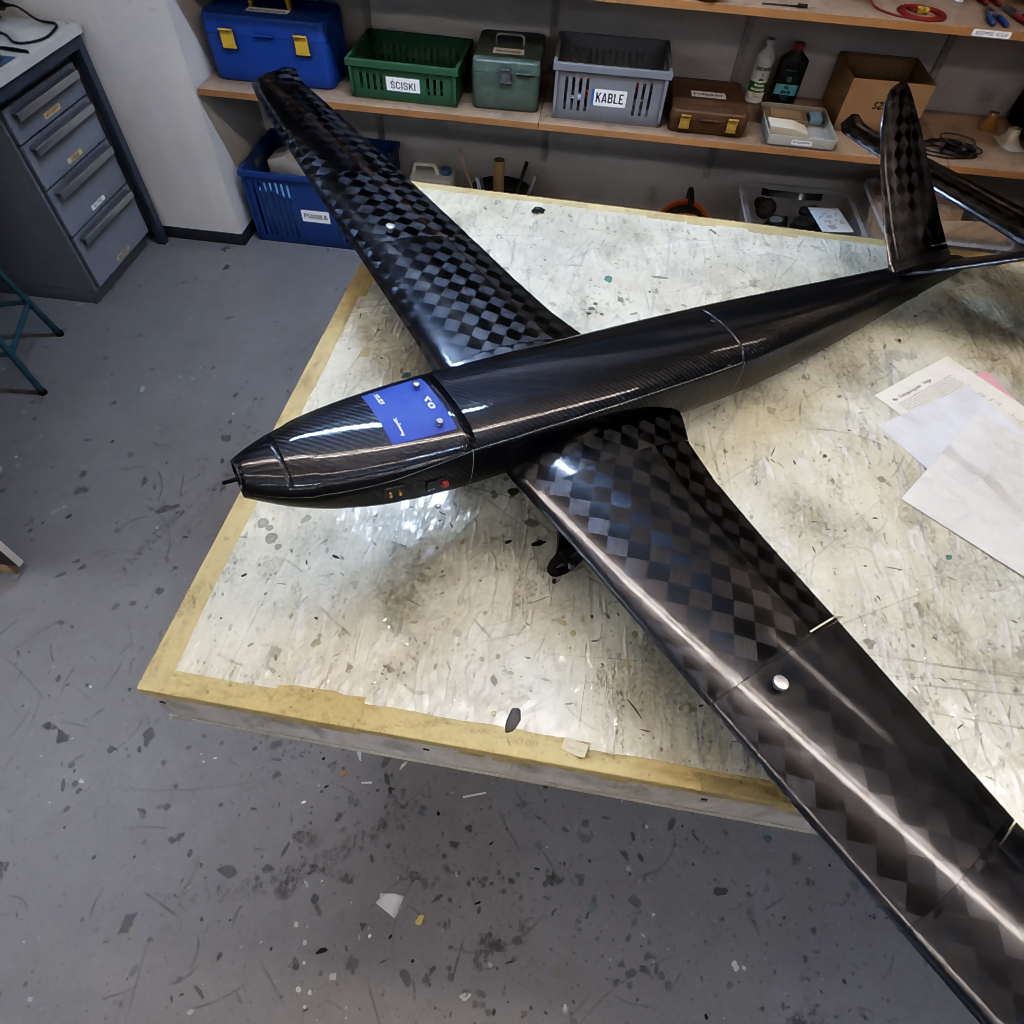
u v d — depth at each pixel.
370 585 0.836
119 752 1.496
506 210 1.401
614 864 1.402
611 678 0.775
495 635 0.802
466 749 0.724
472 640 0.797
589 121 2.217
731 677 0.636
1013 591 0.873
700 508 0.784
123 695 1.576
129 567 1.788
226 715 0.784
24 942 1.276
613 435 0.833
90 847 1.379
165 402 2.169
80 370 2.243
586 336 0.866
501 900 1.353
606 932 1.327
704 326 0.924
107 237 2.408
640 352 0.857
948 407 1.080
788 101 2.341
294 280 2.603
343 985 1.257
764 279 1.286
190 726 1.538
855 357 1.153
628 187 2.787
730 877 1.396
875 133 1.370
